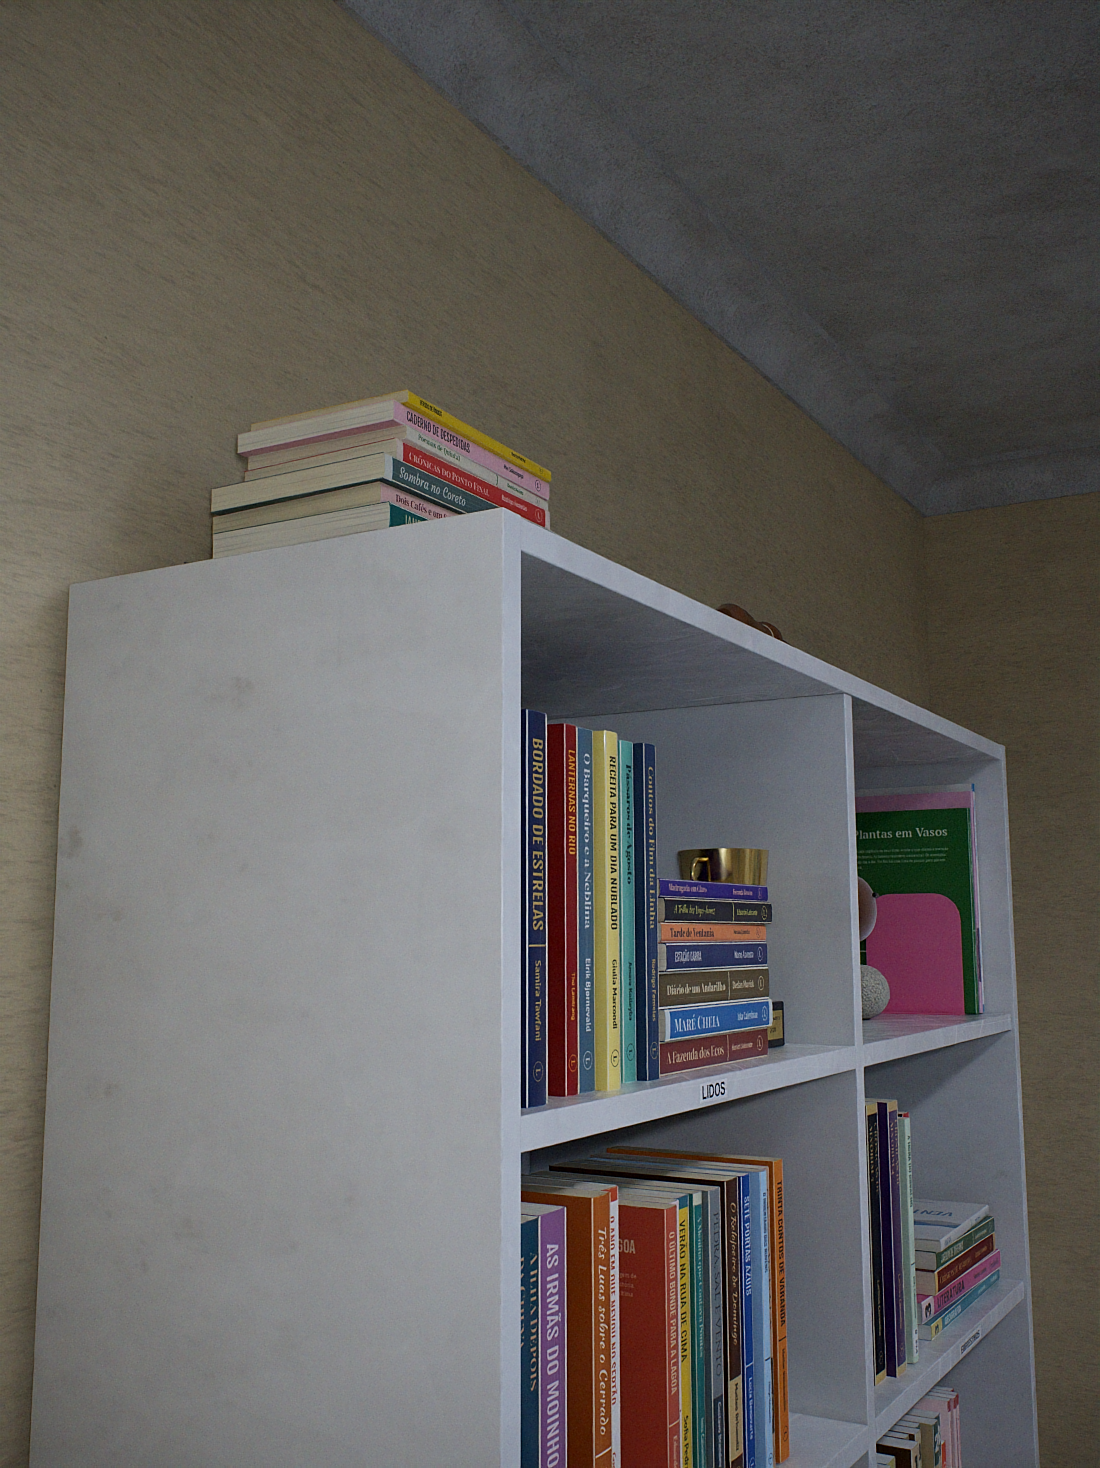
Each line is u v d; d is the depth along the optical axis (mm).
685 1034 935
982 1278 1518
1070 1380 2380
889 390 2258
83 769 866
